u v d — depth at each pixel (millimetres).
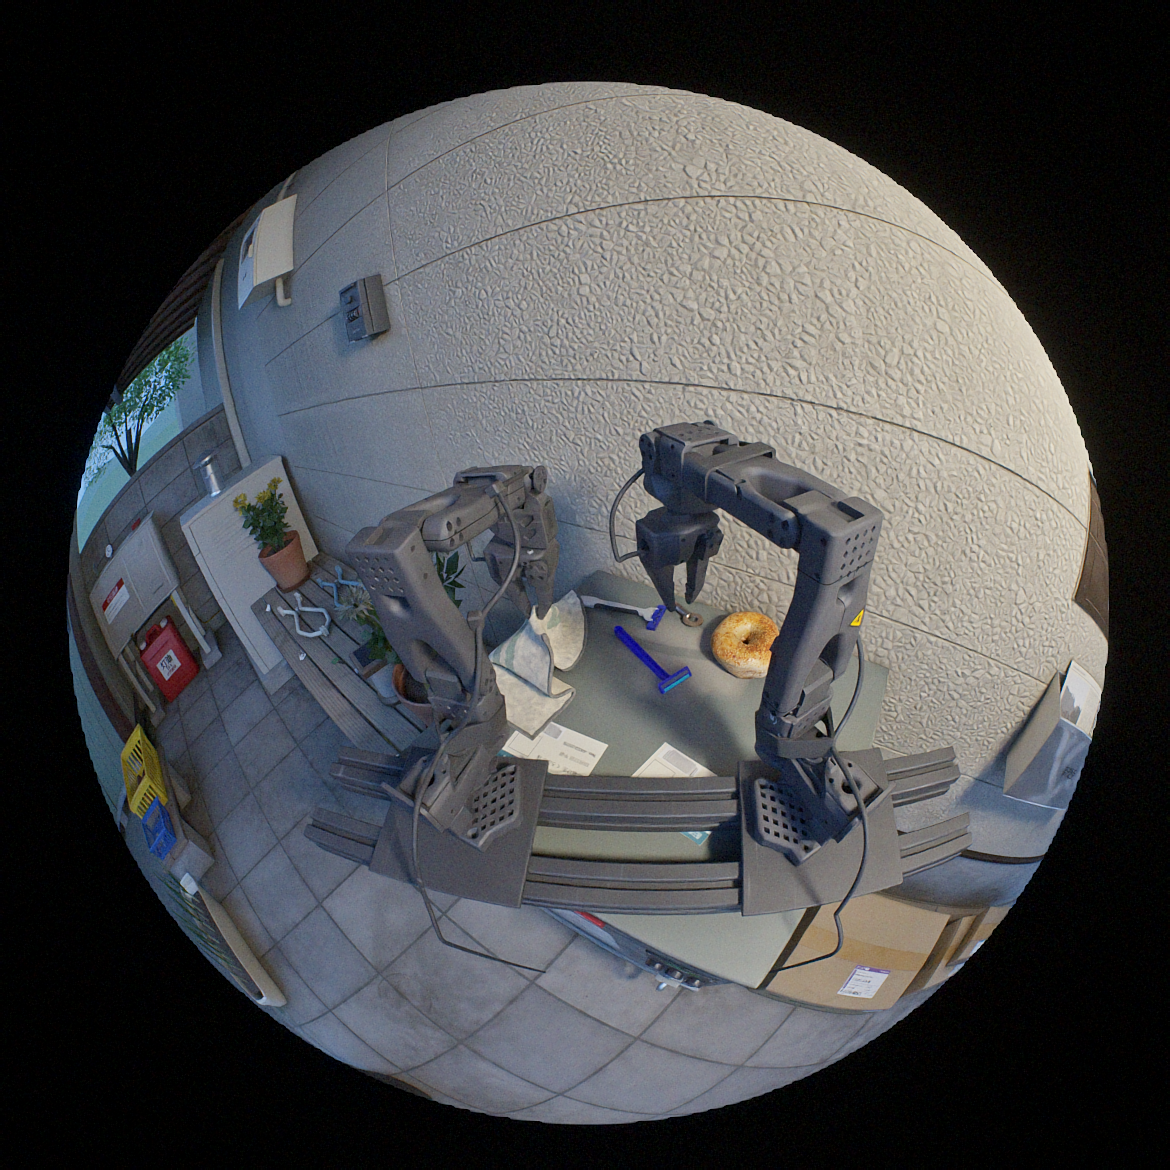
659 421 495
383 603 273
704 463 275
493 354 572
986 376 217
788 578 512
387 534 257
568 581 783
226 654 1867
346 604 604
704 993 678
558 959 803
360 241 542
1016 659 329
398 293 589
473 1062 518
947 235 113
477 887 306
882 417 331
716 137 199
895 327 264
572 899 299
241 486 1286
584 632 588
